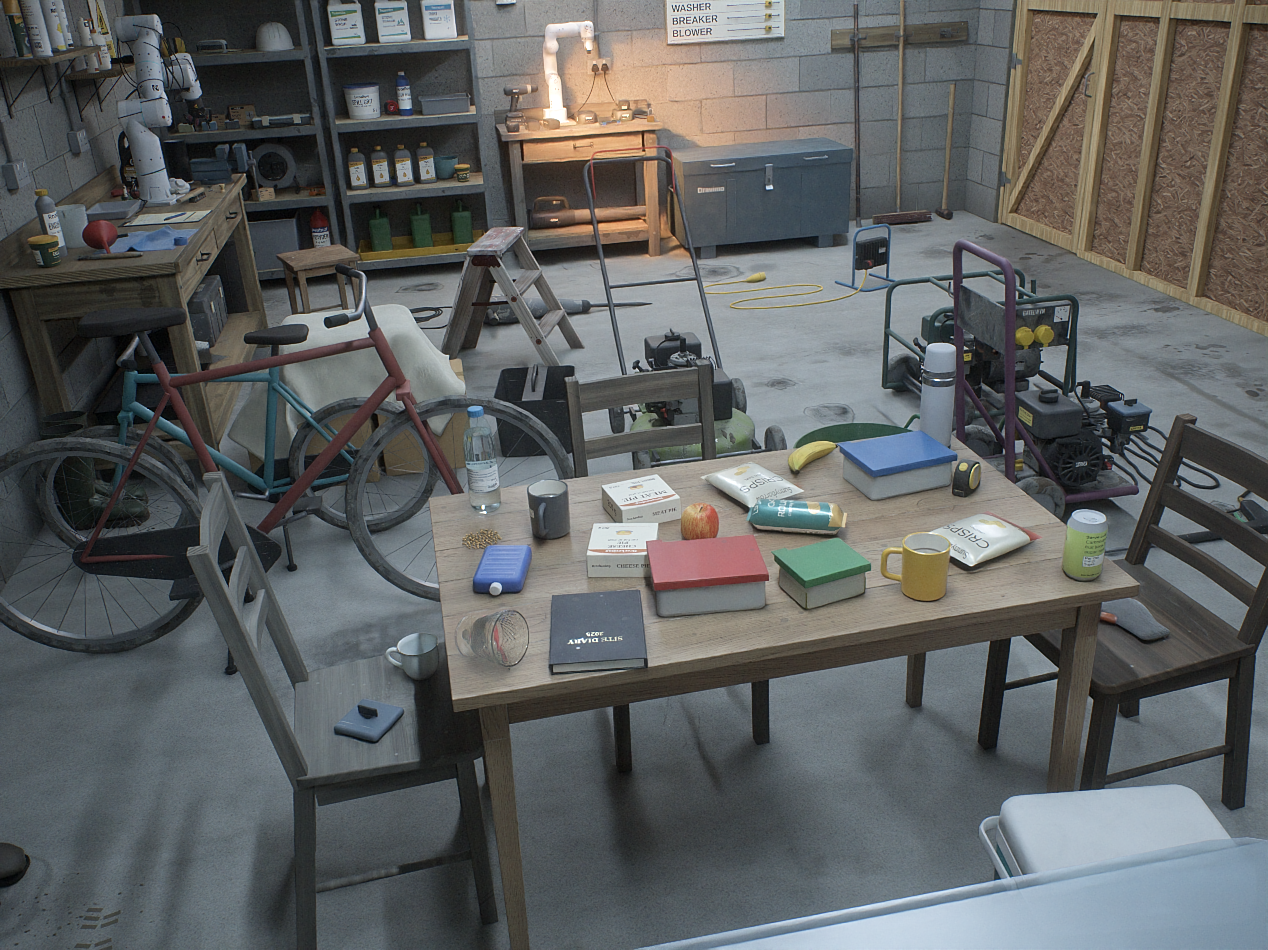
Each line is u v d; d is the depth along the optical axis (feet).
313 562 12.169
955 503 7.406
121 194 16.970
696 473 8.027
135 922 7.624
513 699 5.774
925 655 9.135
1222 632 7.565
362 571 11.934
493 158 23.932
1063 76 22.149
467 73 23.129
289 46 21.361
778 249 23.892
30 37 13.570
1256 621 7.357
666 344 13.789
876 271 21.908
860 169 25.579
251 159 17.698
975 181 25.730
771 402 15.828
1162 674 7.203
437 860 7.216
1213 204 18.215
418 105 23.204
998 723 8.740
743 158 22.662
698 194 22.804
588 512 7.543
